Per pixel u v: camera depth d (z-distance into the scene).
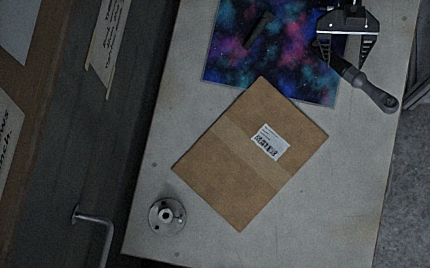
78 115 1.146
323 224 1.698
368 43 1.669
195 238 1.693
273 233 1.695
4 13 0.699
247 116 1.735
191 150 1.723
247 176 1.712
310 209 1.704
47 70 0.882
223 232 1.695
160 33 1.800
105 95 1.315
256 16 1.777
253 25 1.773
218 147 1.723
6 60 0.736
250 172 1.713
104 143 1.399
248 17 1.776
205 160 1.719
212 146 1.724
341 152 1.726
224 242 1.692
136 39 1.498
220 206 1.701
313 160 1.723
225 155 1.720
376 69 1.759
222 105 1.745
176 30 1.775
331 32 1.650
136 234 1.695
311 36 1.768
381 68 1.759
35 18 0.792
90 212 1.407
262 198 1.704
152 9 1.612
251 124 1.732
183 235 1.694
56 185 1.103
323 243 1.691
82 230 1.368
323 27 1.639
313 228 1.697
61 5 0.882
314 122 1.738
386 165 1.721
